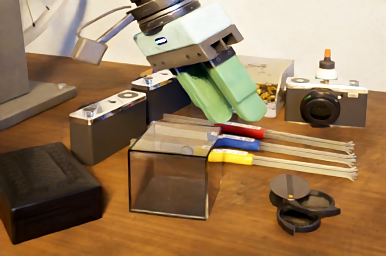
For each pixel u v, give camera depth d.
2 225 0.459
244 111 0.453
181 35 0.437
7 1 0.730
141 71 0.991
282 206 0.479
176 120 0.709
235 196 0.512
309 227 0.446
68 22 1.118
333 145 0.620
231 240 0.437
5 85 0.739
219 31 0.447
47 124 0.708
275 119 0.731
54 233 0.447
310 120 0.678
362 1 0.873
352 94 0.686
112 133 0.602
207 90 0.499
